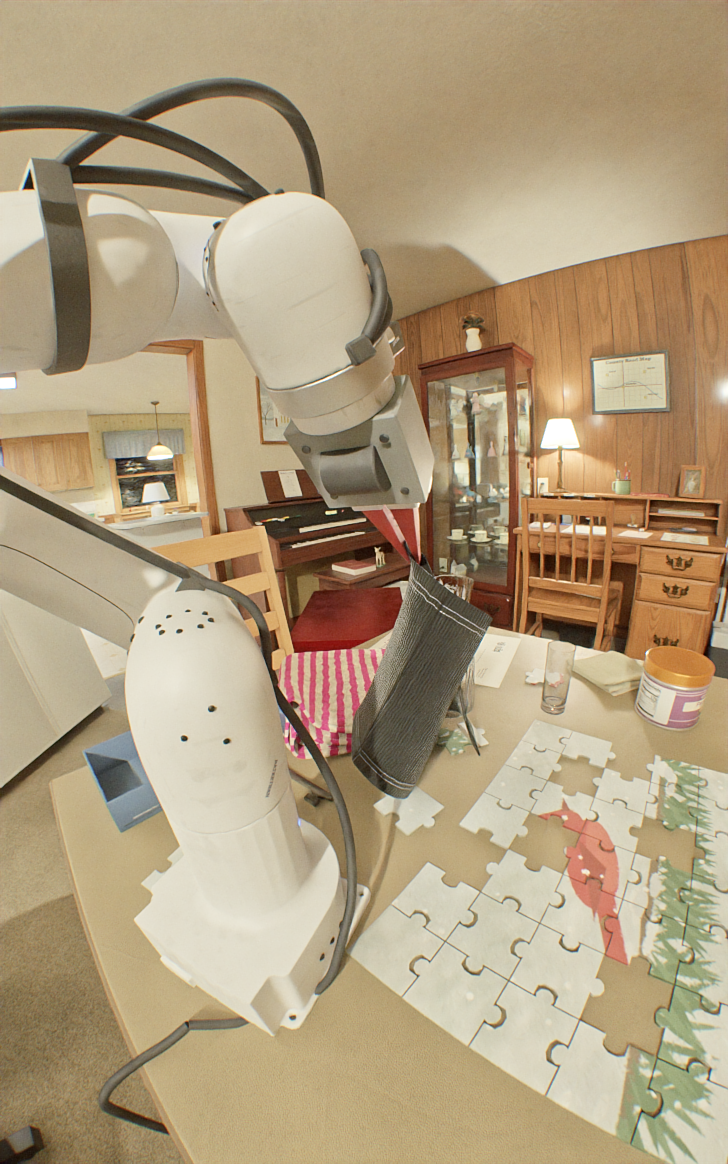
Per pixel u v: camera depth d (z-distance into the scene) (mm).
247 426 2506
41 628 1465
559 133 867
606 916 223
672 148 798
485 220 1475
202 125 825
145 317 127
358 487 239
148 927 186
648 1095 97
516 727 492
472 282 2153
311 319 153
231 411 2401
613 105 691
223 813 170
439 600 336
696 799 307
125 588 243
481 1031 160
